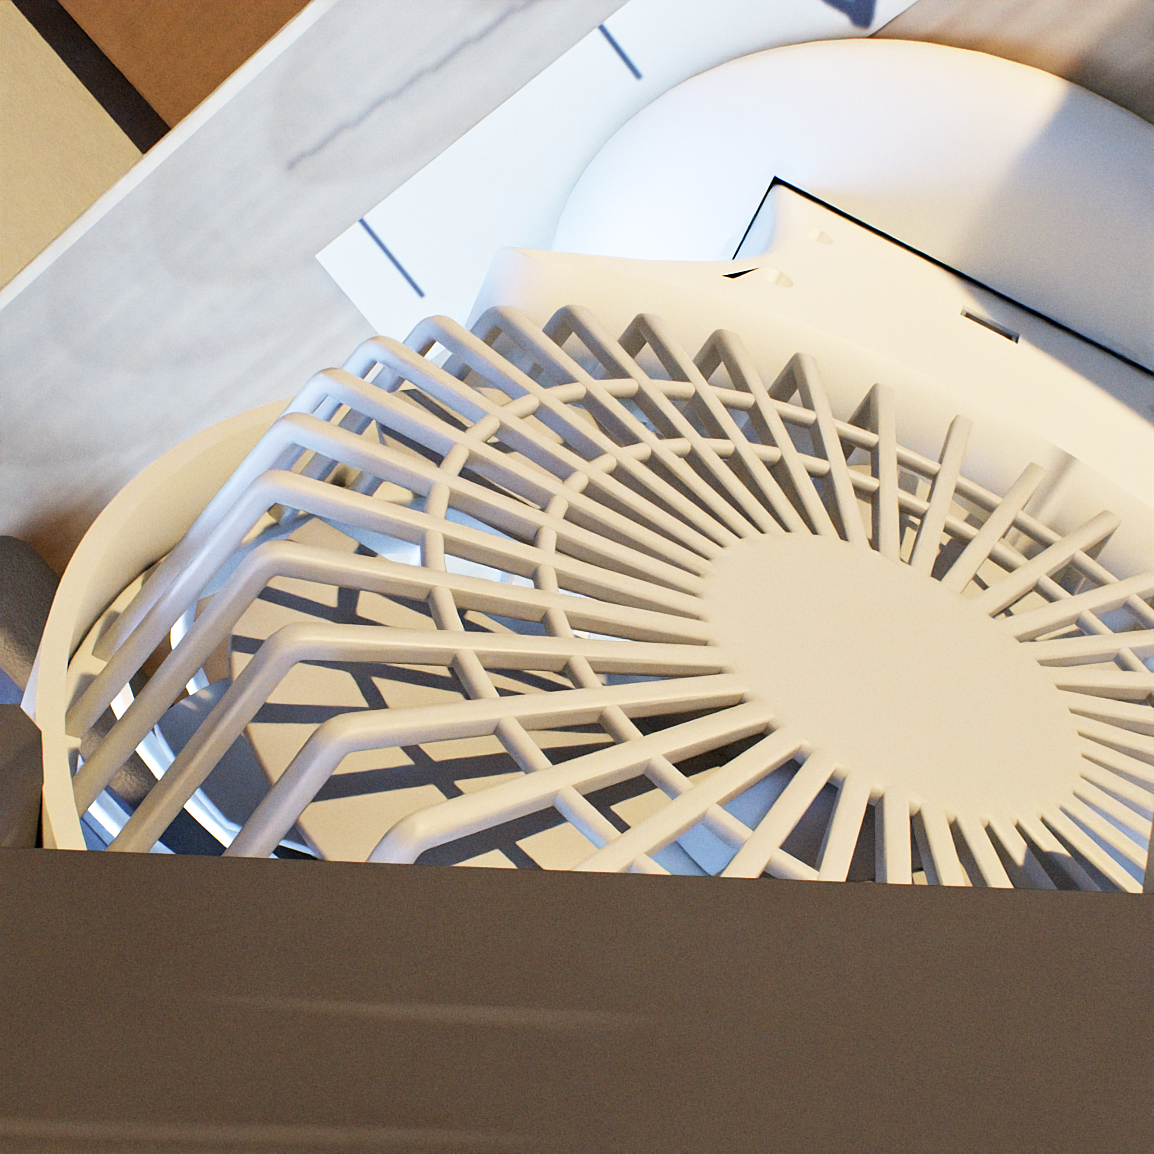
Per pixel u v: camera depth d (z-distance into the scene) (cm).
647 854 13.6
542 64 27.6
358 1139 6.2
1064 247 25.2
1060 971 7.5
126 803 32.0
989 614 18.4
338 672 15.8
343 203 29.5
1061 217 25.0
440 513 16.0
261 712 14.8
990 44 25.7
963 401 22.6
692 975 7.3
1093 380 24.6
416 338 18.9
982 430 22.7
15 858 8.0
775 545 17.7
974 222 25.4
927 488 22.1
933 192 25.3
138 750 20.1
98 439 32.9
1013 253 25.4
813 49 25.8
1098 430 23.4
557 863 14.3
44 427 33.1
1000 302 25.6
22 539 34.3
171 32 82.5
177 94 83.8
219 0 81.2
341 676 15.8
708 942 7.6
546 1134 6.3
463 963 7.3
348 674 15.8
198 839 32.5
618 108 27.5
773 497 18.5
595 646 15.3
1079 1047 6.9
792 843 16.0
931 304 24.5
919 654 17.2
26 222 78.4
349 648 14.1
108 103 87.1
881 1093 6.6
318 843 13.7
